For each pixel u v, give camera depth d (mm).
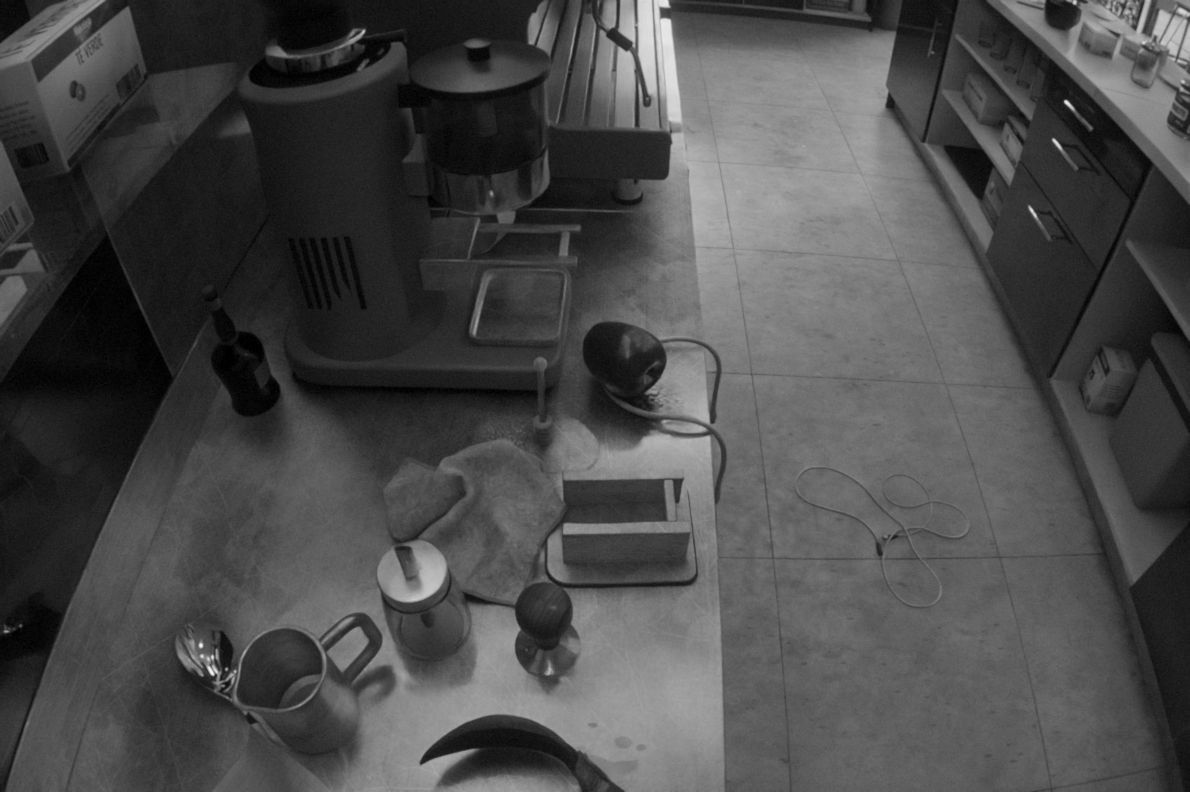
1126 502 1652
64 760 517
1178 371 1453
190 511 723
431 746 526
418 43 887
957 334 2255
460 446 784
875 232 2627
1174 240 1557
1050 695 1442
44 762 489
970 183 2681
